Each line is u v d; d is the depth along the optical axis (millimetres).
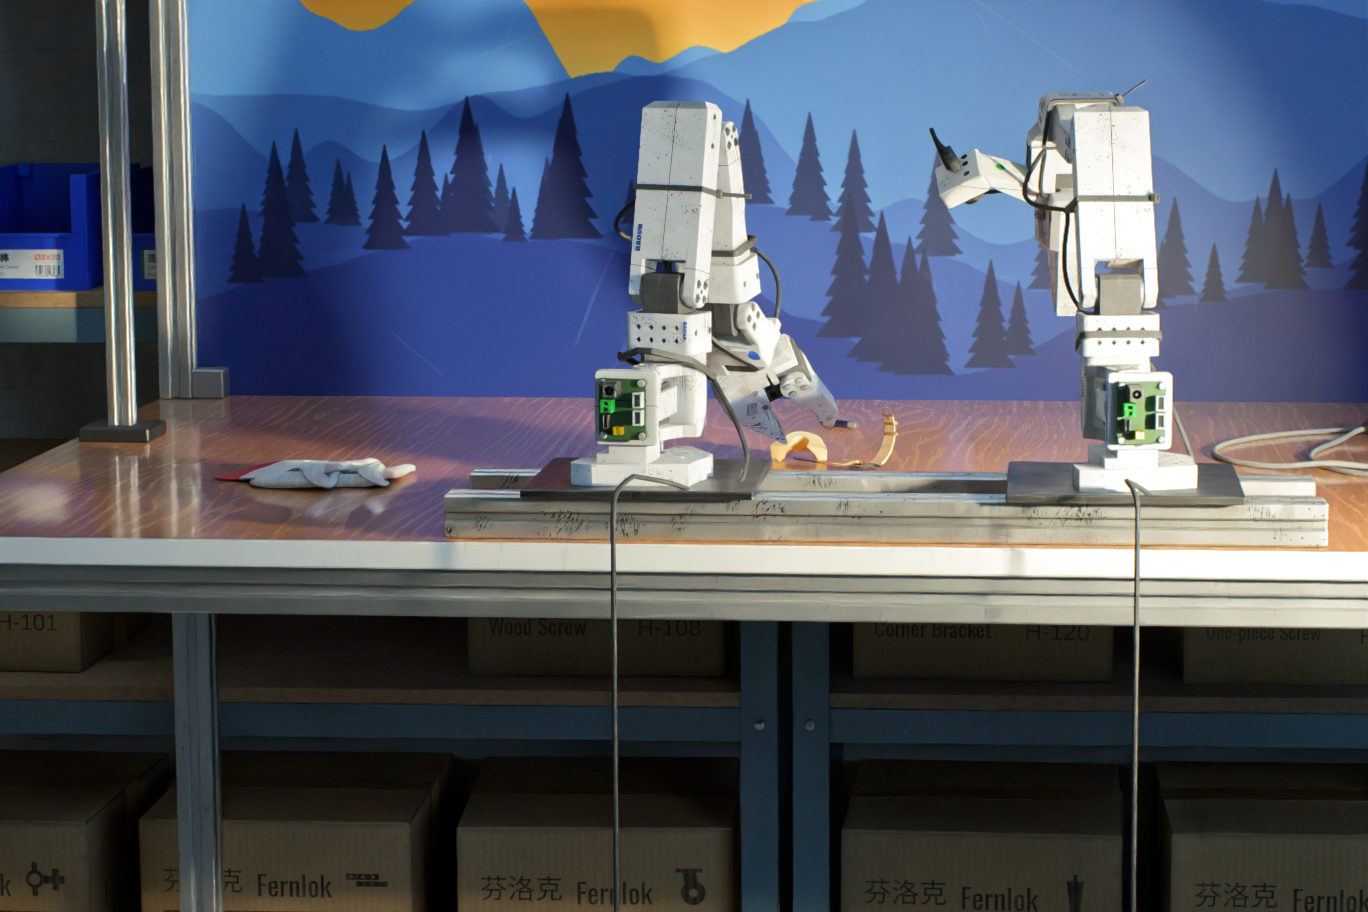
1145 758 3615
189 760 3138
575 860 3261
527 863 3263
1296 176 2999
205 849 3147
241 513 2426
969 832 3228
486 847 3263
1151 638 3443
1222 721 3162
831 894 3649
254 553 2313
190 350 3101
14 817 3306
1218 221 3012
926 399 3062
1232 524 2256
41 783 3441
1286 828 3231
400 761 3533
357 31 3072
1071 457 2685
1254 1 2982
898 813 3297
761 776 3200
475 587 2318
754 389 2484
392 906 3293
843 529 2279
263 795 3390
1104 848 3214
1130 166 2344
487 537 2307
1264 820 3262
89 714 3247
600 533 2297
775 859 3210
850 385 3067
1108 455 2277
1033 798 3350
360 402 3071
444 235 3089
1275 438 2788
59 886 3302
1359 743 3154
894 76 3025
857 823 3260
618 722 3208
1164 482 2267
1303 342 3018
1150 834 3626
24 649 3305
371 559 2305
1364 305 3008
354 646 3428
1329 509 2412
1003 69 3014
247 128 3095
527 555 2293
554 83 3059
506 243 3083
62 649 3300
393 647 3421
